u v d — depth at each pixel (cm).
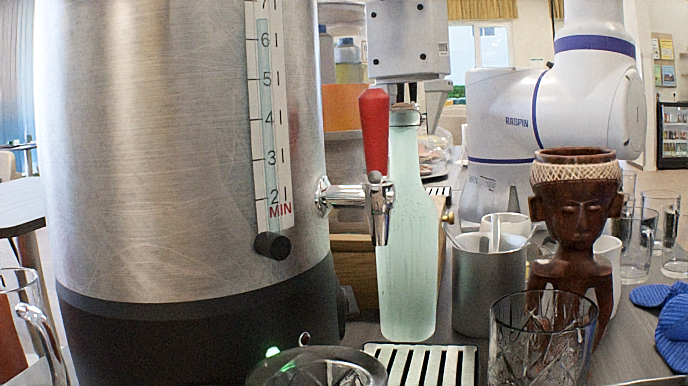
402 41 49.6
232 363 33.3
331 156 94.1
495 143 92.1
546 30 1071.8
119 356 32.2
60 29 30.3
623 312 51.8
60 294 35.1
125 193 30.7
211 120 31.6
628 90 73.4
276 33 34.1
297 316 36.6
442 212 73.3
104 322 32.1
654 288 55.8
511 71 89.3
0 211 130.9
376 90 37.4
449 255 80.5
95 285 32.0
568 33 80.0
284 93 35.0
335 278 45.9
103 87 29.9
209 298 32.5
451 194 122.8
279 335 35.3
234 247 33.0
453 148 237.0
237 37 32.0
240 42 32.2
